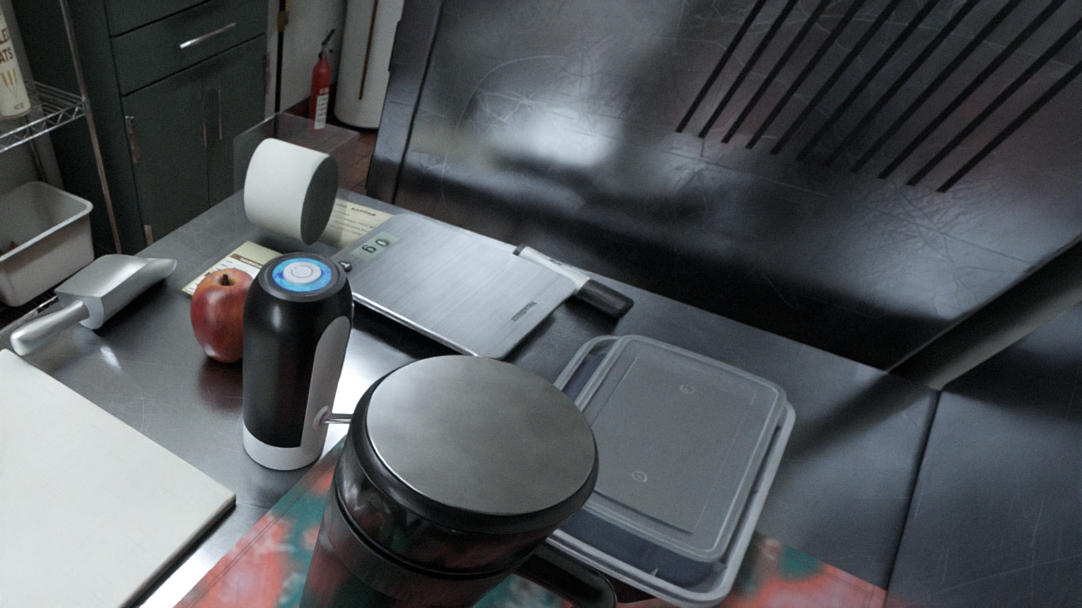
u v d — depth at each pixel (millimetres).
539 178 492
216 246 518
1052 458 262
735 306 463
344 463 169
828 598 298
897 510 327
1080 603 208
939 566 277
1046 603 219
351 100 2588
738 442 275
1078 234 329
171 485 345
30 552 321
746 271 443
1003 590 239
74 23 1415
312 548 328
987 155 331
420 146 539
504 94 466
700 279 466
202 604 311
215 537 336
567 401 157
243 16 1620
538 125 465
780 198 401
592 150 453
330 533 197
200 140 1771
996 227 347
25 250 1619
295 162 437
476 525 139
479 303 424
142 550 319
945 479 315
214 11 1537
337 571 205
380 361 419
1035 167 323
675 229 454
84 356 436
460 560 154
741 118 386
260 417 323
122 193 1765
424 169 552
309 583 255
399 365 416
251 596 312
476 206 544
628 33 393
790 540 319
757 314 457
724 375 301
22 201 1820
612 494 258
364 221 531
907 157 351
